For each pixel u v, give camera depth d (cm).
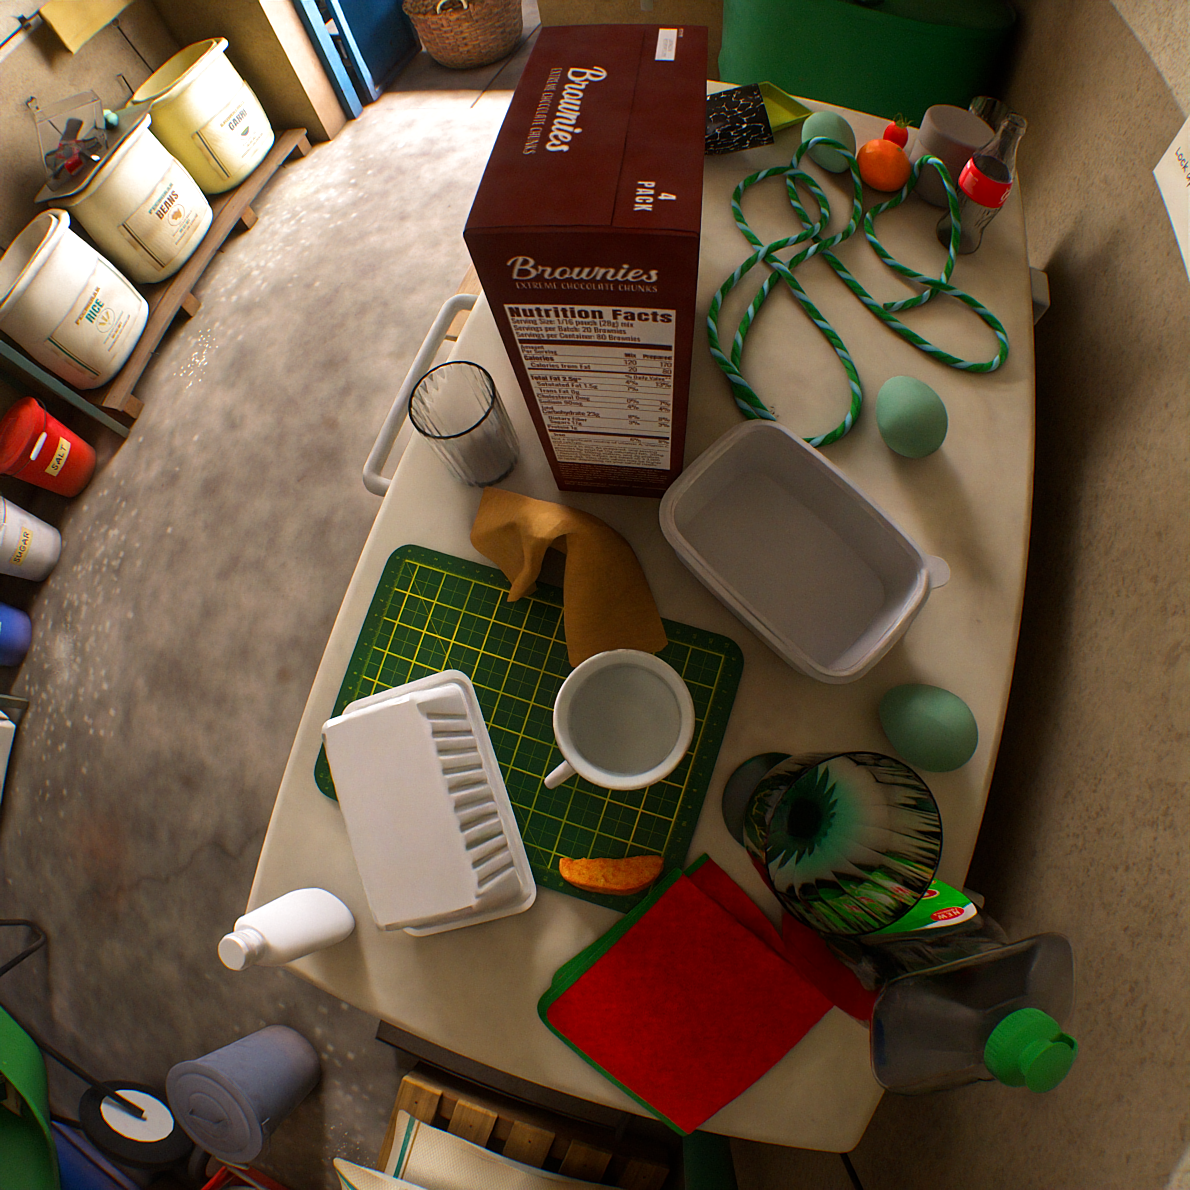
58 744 141.1
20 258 122.0
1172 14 24.9
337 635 49.2
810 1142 35.5
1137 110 37.1
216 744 136.6
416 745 38.1
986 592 44.9
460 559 49.3
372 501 147.8
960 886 39.8
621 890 40.1
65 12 86.3
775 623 45.9
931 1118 37.9
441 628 48.1
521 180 23.6
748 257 54.7
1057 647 49.5
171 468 158.4
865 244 54.2
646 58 25.6
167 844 131.3
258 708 137.8
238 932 32.1
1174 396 36.2
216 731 137.4
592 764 39.2
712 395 51.2
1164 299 37.3
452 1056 105.8
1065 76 53.1
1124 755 35.4
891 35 68.0
